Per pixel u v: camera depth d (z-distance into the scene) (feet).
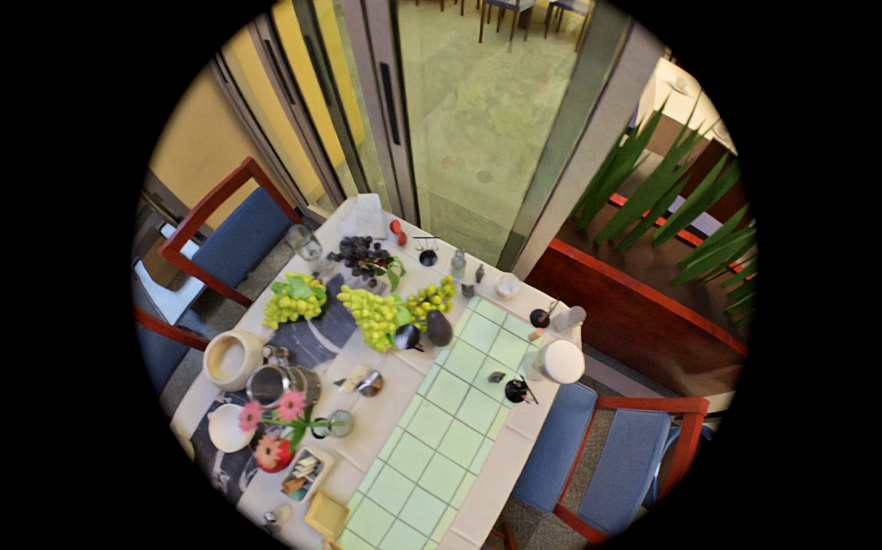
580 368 1.766
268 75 2.518
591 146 1.517
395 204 3.363
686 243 3.258
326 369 2.220
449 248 2.702
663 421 1.957
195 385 2.098
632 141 2.467
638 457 1.972
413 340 1.961
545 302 2.481
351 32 1.681
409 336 1.973
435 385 2.178
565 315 2.203
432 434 2.025
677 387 4.164
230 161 3.873
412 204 3.145
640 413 2.249
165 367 2.517
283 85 2.522
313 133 3.072
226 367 2.142
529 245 2.597
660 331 3.286
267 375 1.863
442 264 2.650
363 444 1.994
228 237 2.792
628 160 2.237
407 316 2.222
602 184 2.990
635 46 0.995
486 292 2.531
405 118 2.173
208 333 4.737
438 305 2.352
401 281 2.571
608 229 2.989
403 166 2.654
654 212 2.541
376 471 1.906
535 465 2.644
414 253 2.699
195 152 3.309
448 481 1.885
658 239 3.122
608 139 1.427
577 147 1.608
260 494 1.787
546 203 2.113
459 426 2.051
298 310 2.213
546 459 2.666
